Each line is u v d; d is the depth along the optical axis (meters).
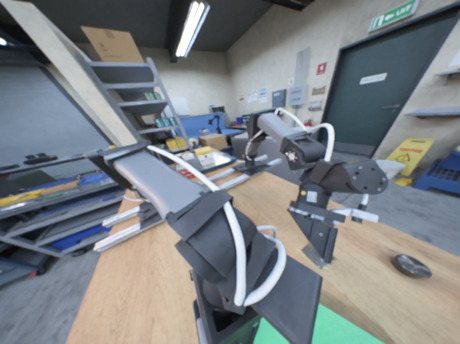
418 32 1.384
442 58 1.283
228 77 4.095
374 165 0.180
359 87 1.947
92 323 0.256
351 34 1.679
